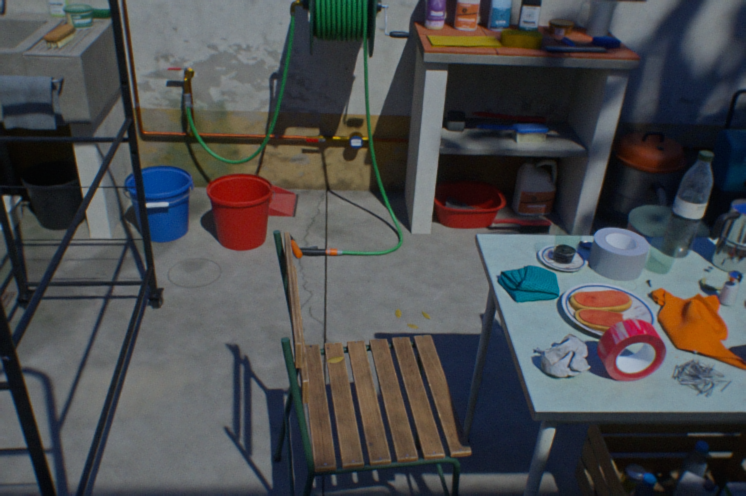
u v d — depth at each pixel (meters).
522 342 1.537
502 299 1.668
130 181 3.155
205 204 3.501
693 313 1.596
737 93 3.384
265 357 2.571
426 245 3.281
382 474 2.150
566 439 2.309
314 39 3.279
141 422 2.277
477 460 2.215
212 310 2.788
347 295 2.918
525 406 2.427
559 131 3.372
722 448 2.152
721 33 3.359
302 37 3.271
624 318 1.622
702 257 1.875
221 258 3.102
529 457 2.236
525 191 3.498
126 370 2.477
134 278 2.943
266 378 2.479
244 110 3.444
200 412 2.327
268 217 3.424
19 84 2.669
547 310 1.640
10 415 2.274
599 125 3.113
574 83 3.455
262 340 2.650
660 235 2.793
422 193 3.249
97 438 1.934
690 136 3.636
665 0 3.264
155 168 3.251
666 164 3.266
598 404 1.387
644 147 3.298
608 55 2.935
